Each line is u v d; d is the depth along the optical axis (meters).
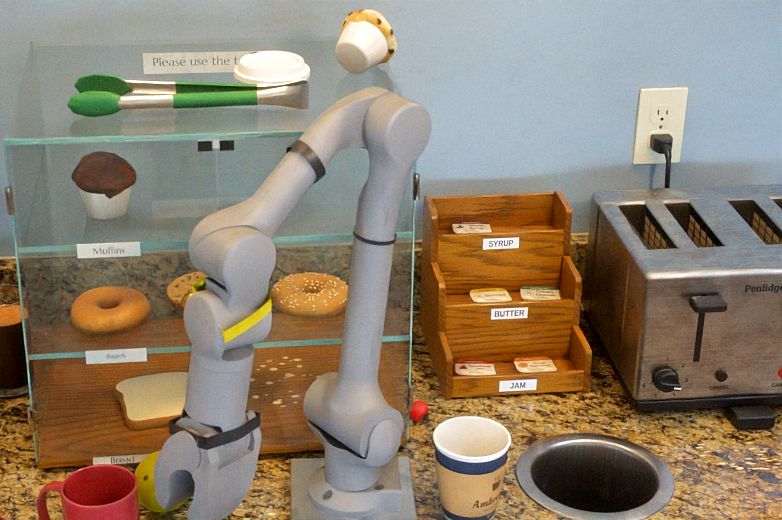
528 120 2.089
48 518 1.641
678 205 2.016
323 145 1.491
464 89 2.056
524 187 2.134
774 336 1.868
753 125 2.140
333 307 1.809
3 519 1.573
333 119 1.504
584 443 1.856
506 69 2.051
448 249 2.008
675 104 2.103
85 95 1.638
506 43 2.035
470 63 2.041
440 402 1.936
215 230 1.461
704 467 1.812
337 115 1.508
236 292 1.460
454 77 2.046
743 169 2.169
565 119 2.096
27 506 1.715
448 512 1.678
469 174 2.114
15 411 1.901
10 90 1.972
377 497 1.690
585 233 2.178
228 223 1.464
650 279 1.810
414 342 2.083
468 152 2.098
